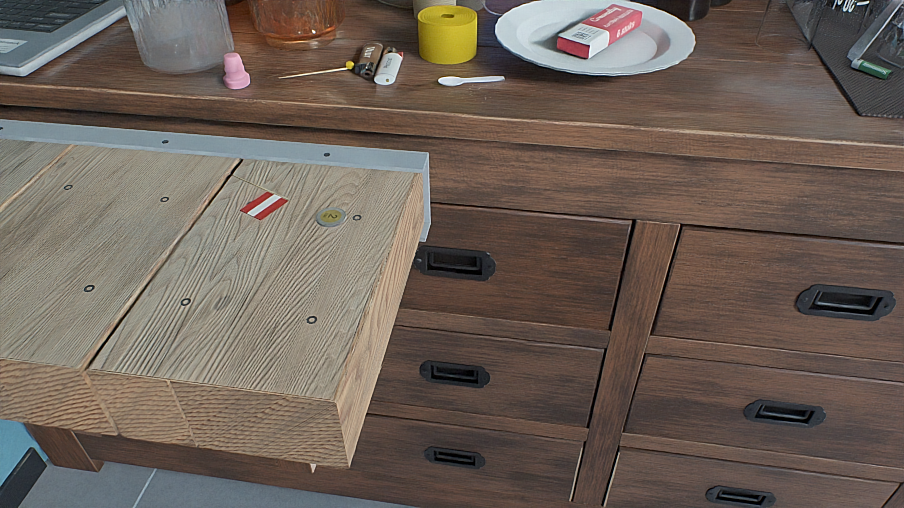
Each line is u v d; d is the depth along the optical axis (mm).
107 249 523
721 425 955
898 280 741
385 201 571
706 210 722
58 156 634
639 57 740
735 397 912
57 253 519
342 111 691
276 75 746
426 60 773
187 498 1329
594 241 775
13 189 590
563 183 729
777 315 803
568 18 827
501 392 987
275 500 1324
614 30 752
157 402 440
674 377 905
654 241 760
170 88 722
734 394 908
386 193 580
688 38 744
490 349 928
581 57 741
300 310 468
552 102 690
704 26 849
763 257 750
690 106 681
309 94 708
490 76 733
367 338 471
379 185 590
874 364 830
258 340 446
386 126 694
